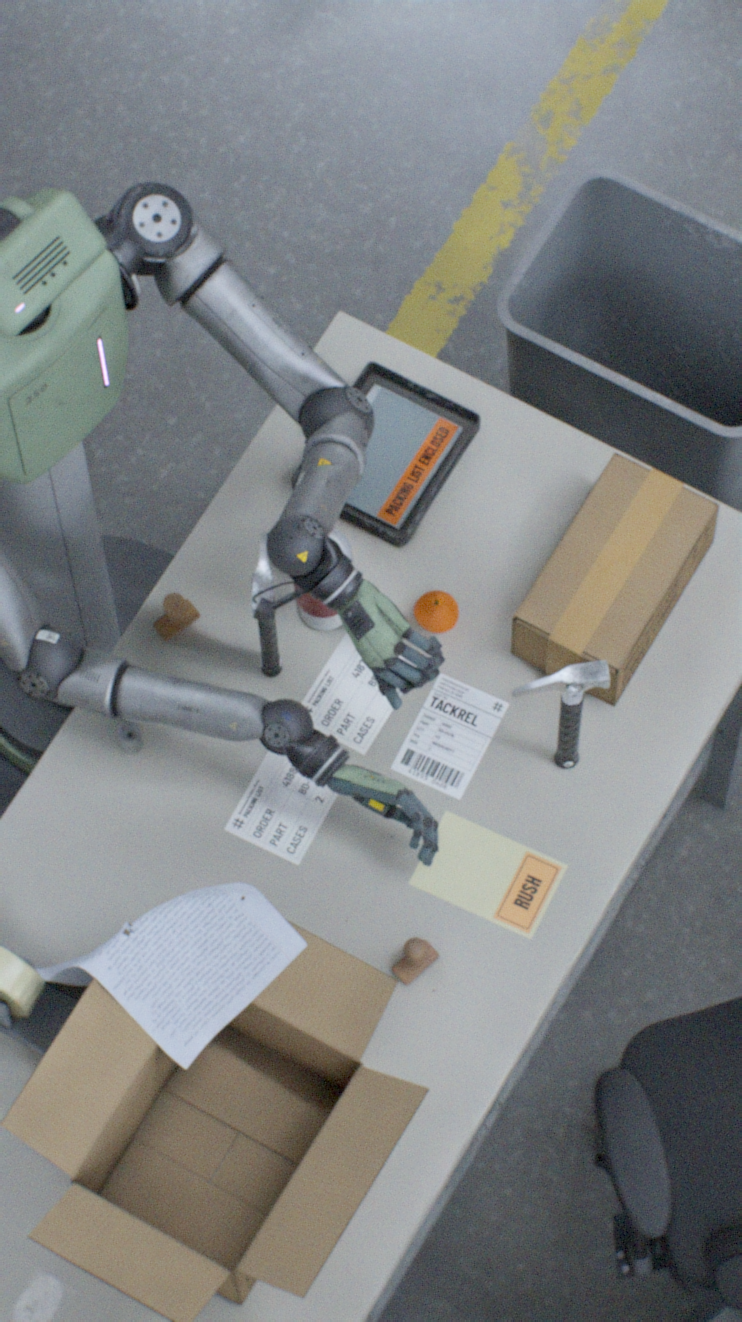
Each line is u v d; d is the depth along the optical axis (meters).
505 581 4.783
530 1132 5.354
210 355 5.911
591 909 4.590
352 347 4.934
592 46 6.152
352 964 4.331
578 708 4.490
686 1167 4.832
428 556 4.801
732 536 4.806
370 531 4.809
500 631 4.753
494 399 4.897
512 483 4.844
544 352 5.315
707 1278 4.772
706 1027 4.943
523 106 6.103
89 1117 4.299
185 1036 4.370
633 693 4.713
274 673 4.717
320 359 4.577
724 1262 4.512
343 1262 4.402
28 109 6.117
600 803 4.650
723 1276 4.570
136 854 4.630
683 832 5.549
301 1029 4.359
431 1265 5.271
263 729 4.515
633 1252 4.840
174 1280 4.198
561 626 4.627
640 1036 4.949
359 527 4.820
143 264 4.551
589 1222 5.294
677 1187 4.822
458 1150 4.460
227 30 6.177
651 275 5.558
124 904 4.602
